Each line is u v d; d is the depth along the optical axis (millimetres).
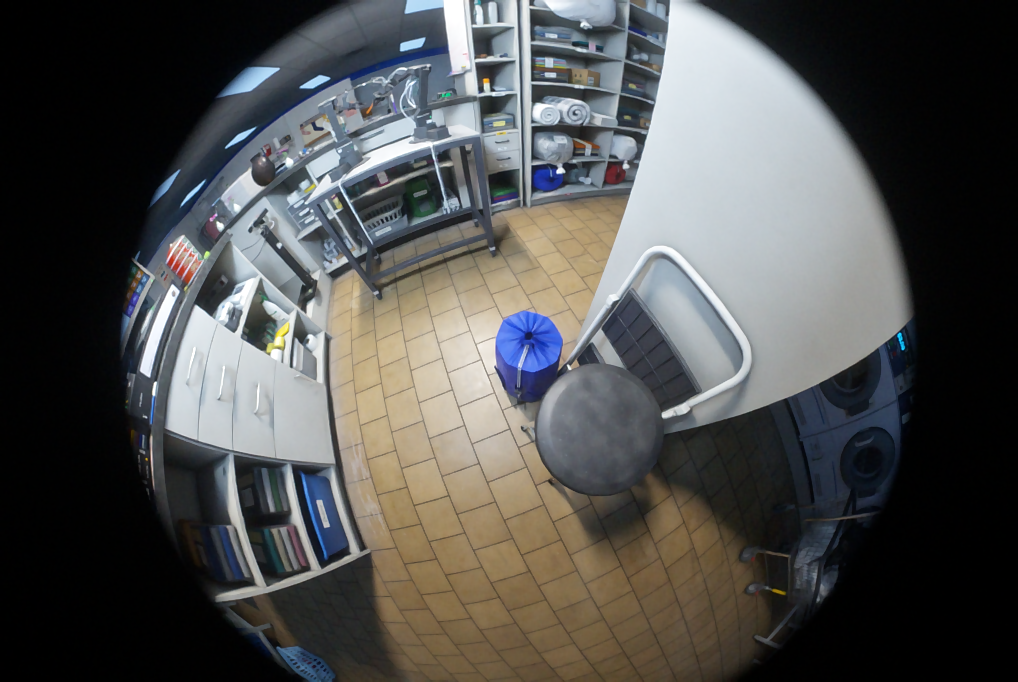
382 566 744
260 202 676
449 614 639
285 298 889
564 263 1532
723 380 422
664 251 445
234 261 505
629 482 430
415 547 815
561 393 520
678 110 207
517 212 1836
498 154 1344
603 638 527
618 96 975
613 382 526
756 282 269
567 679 356
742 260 281
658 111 245
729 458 919
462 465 1006
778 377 268
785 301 220
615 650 460
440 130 731
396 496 929
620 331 686
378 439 1054
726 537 706
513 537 853
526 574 764
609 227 1734
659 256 490
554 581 740
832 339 136
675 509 847
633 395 510
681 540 763
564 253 1578
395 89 3056
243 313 558
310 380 920
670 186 352
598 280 1461
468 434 1070
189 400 197
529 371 774
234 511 236
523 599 697
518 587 731
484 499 936
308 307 1243
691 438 1000
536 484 962
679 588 619
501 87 918
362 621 519
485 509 915
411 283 1504
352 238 1409
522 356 779
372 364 1243
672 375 536
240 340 509
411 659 411
